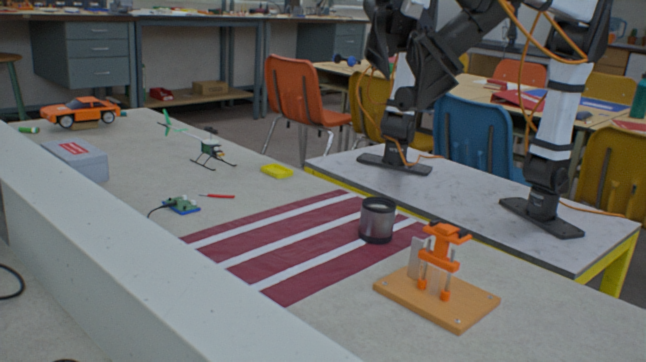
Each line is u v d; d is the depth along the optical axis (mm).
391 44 1001
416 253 800
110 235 636
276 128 4583
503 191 1306
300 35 5574
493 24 844
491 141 2140
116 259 584
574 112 1054
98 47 3505
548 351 688
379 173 1358
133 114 1651
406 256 906
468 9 845
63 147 1118
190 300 522
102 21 3473
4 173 792
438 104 2323
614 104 2940
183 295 529
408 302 751
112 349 595
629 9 5335
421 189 1272
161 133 1480
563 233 1068
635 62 4868
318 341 478
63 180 786
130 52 3666
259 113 5052
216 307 515
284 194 1127
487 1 808
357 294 781
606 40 994
